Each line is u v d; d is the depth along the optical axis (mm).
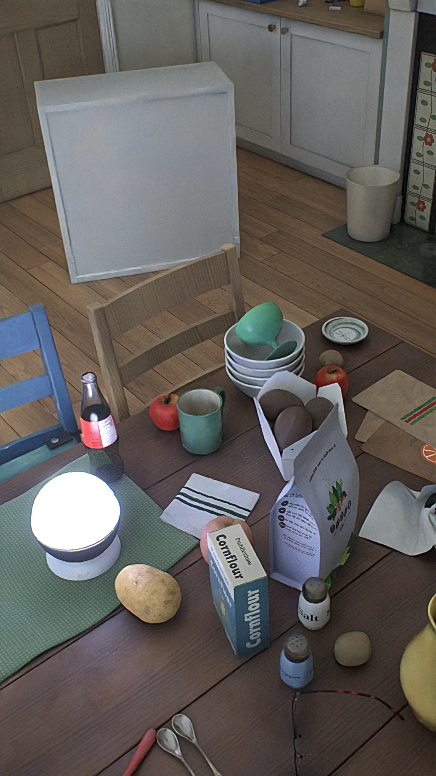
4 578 1170
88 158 3089
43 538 1113
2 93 3826
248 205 3930
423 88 3281
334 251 3505
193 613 1107
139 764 933
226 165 3238
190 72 3179
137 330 3064
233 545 1007
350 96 3660
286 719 975
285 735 959
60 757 950
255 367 1395
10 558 1200
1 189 4044
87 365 2893
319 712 980
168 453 1376
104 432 1248
